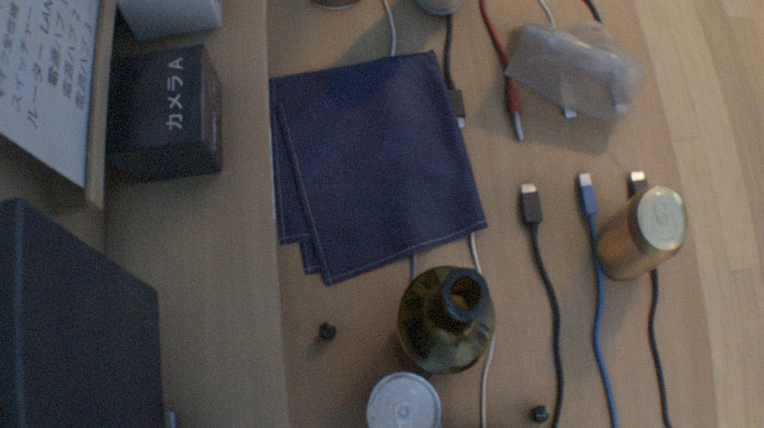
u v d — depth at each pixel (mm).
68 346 298
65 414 281
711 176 1480
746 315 1381
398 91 688
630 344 624
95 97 420
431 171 670
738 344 1362
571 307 635
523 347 625
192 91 474
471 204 649
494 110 694
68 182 414
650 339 623
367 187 666
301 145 679
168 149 469
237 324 493
